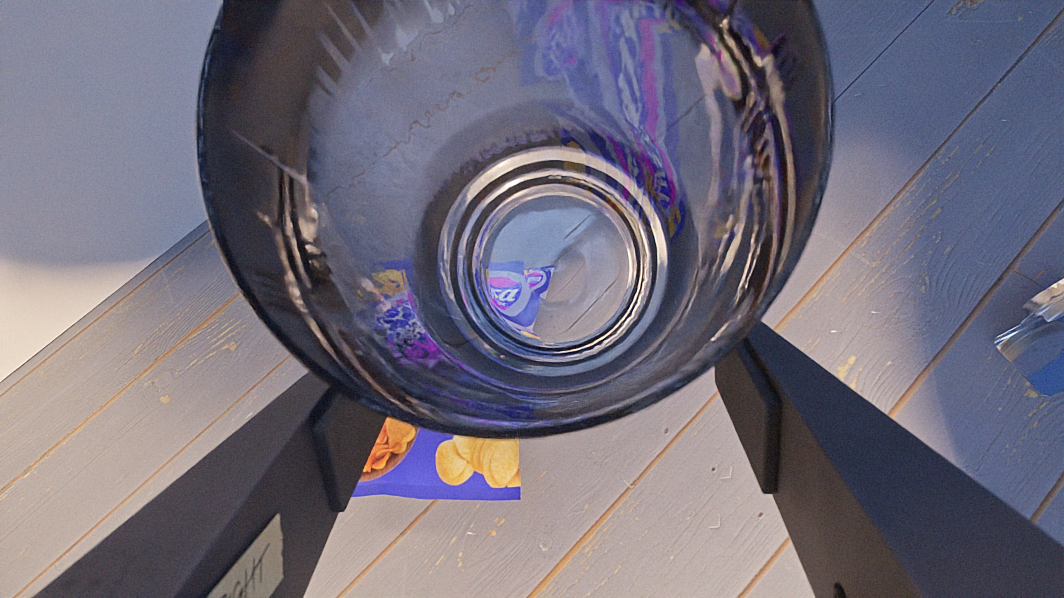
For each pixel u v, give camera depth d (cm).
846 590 6.9
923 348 38.0
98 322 51.6
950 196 42.5
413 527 38.8
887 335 38.8
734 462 37.0
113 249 50.8
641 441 38.6
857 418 7.9
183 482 7.9
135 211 50.3
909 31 49.9
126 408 47.0
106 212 48.9
